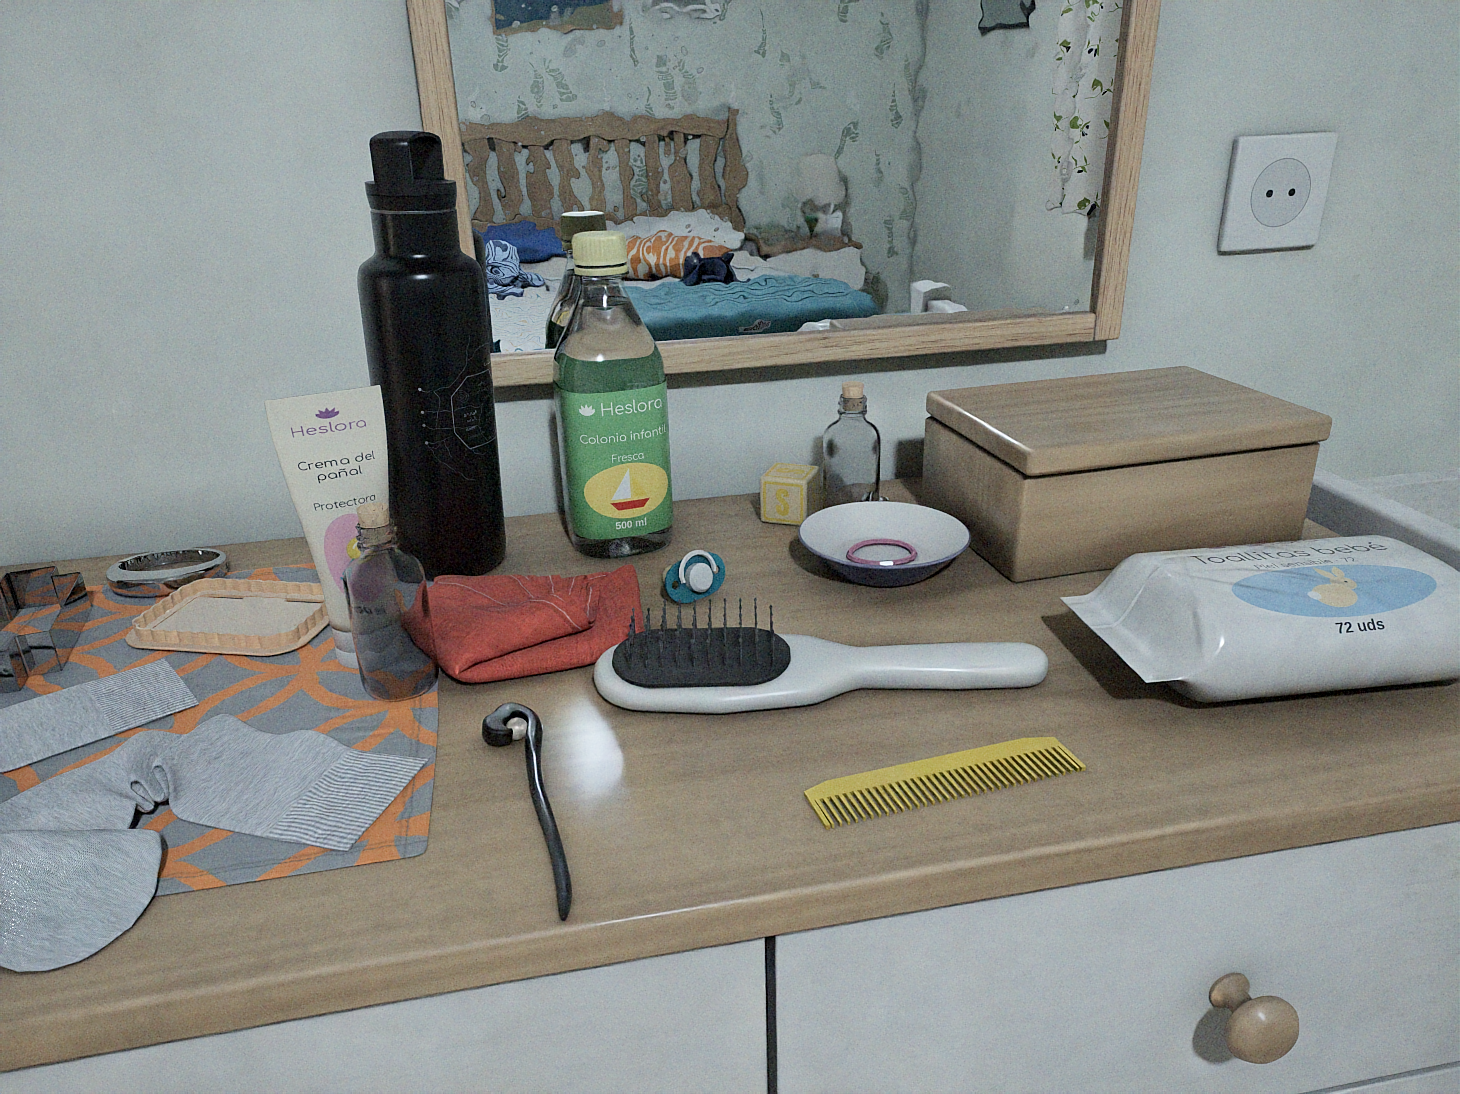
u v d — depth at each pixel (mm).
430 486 650
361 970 384
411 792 475
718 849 434
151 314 699
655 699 523
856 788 466
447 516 659
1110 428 652
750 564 694
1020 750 489
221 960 387
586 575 649
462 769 491
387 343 619
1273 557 543
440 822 456
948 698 536
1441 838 489
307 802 465
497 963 395
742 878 418
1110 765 480
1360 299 875
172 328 705
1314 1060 534
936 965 457
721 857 430
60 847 419
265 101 666
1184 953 485
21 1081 386
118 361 706
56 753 510
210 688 564
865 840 437
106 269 684
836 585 661
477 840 444
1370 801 455
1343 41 789
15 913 400
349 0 654
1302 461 675
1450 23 800
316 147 681
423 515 658
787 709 531
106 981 379
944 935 451
